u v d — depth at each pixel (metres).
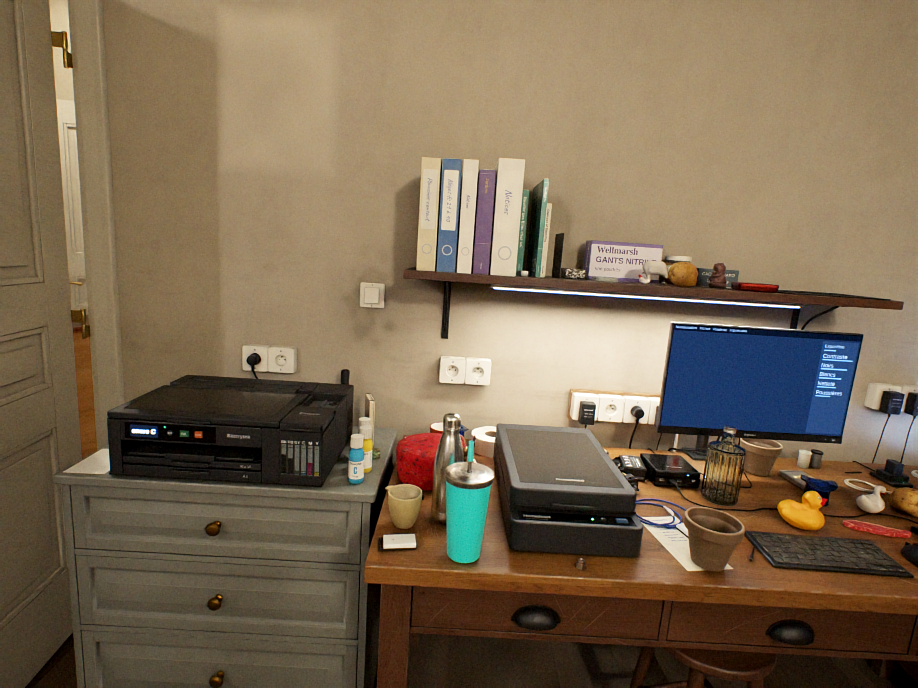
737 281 1.541
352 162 1.562
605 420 1.657
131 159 1.561
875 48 1.504
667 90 1.525
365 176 1.570
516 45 1.503
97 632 1.304
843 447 1.725
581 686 1.612
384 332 1.656
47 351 1.508
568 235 1.601
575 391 1.678
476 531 0.989
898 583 1.030
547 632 1.050
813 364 1.406
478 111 1.536
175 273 1.623
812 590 0.990
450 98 1.529
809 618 1.044
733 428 1.306
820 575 1.041
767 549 1.104
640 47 1.504
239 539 1.266
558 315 1.646
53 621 1.586
